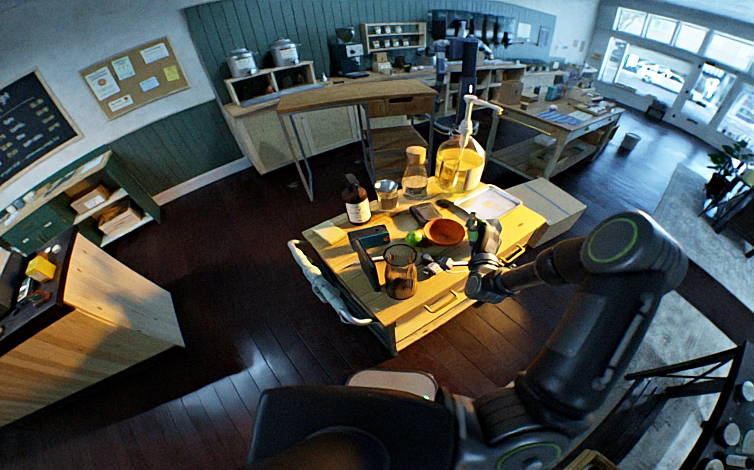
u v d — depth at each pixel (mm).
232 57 1622
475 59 1978
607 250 208
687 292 1318
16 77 684
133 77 1386
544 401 170
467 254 763
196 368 1240
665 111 3902
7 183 1085
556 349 194
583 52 4399
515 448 150
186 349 1322
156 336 1134
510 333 1337
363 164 2614
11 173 1080
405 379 1010
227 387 1170
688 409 750
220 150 2433
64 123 1228
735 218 1414
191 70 1665
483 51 2137
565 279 289
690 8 1756
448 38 1893
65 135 1299
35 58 706
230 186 2526
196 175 2465
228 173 2679
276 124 2142
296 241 822
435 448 148
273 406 177
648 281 169
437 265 717
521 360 1218
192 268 1784
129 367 1106
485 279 450
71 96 1131
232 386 1176
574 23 3443
